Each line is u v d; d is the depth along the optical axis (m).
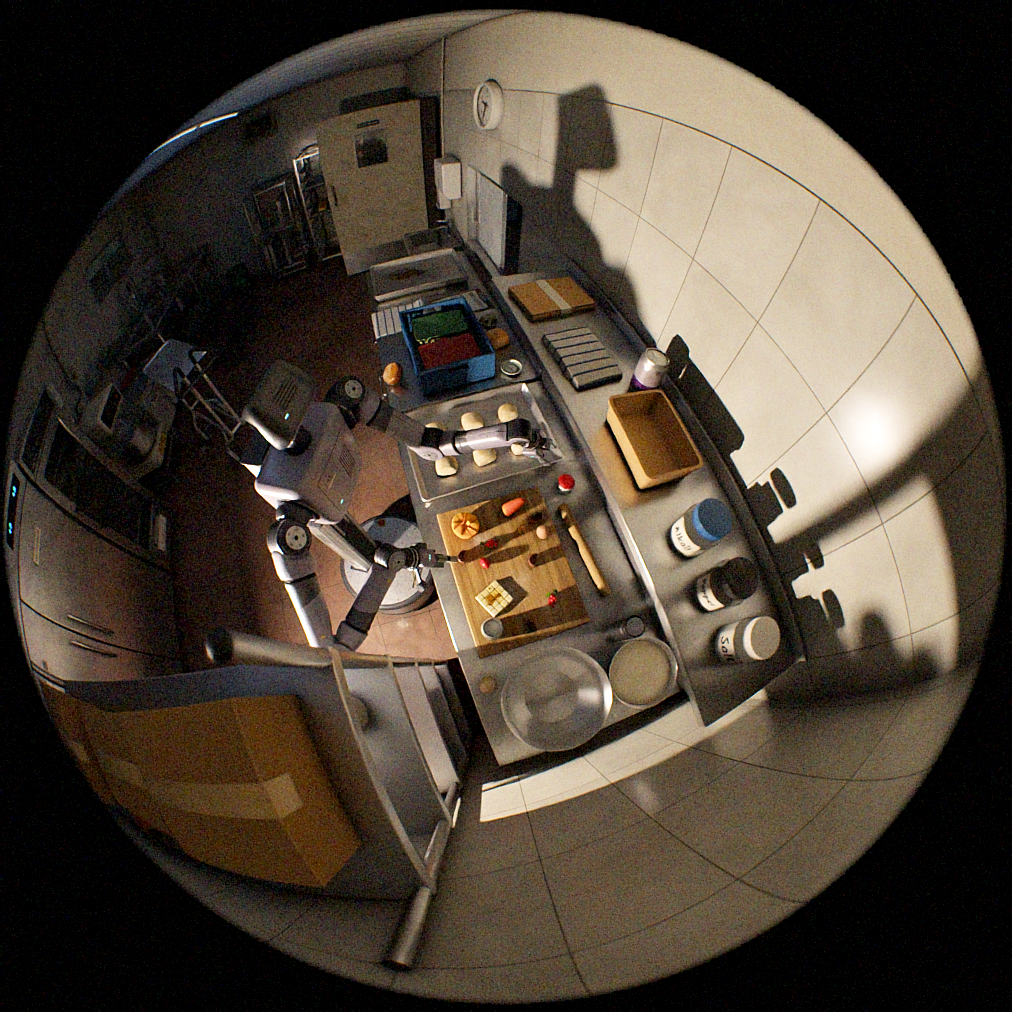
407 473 1.417
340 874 0.319
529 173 0.969
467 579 1.241
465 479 1.410
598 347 0.854
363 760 0.419
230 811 0.228
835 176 0.149
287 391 0.665
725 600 0.598
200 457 2.388
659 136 0.418
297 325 2.990
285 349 2.852
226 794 0.239
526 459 1.453
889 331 0.239
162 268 2.344
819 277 0.322
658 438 0.772
